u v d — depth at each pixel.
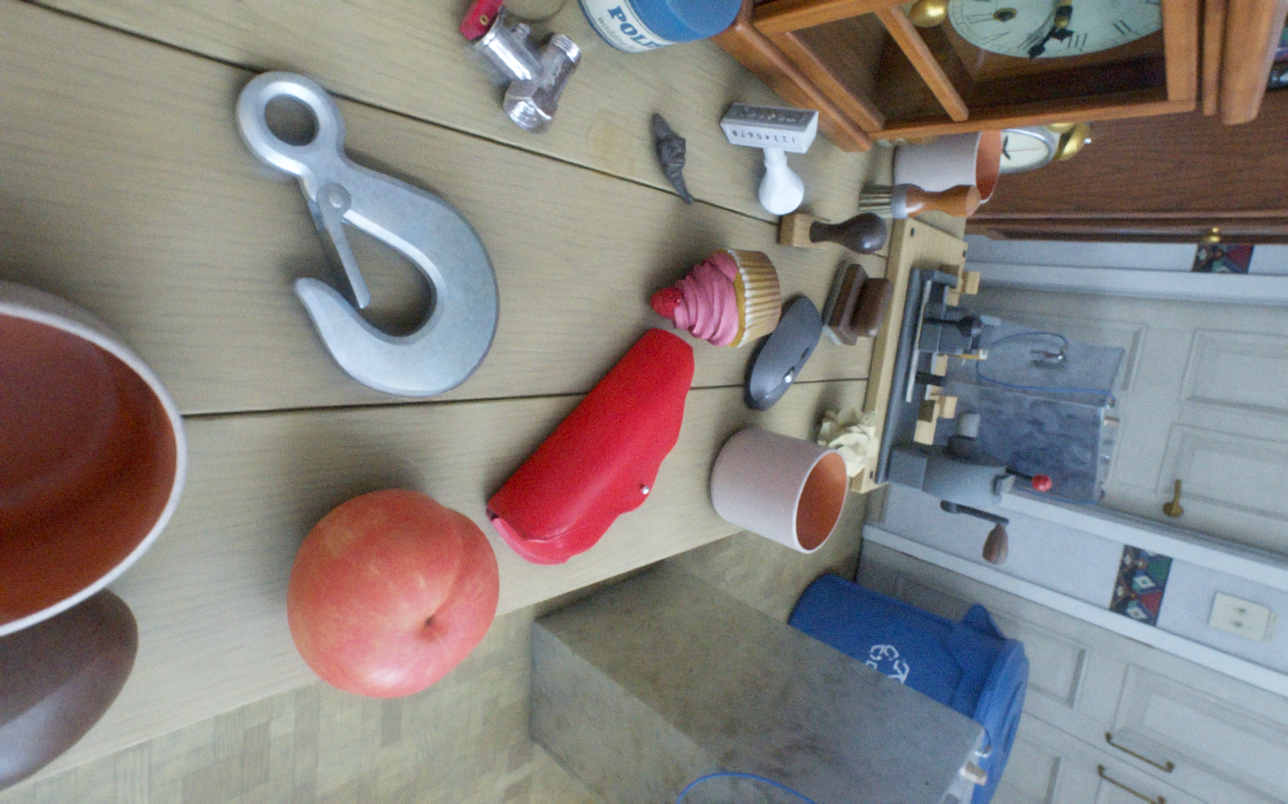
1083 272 2.113
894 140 0.556
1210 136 1.066
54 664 0.171
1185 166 1.088
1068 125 0.584
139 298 0.210
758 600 2.138
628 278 0.376
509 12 0.288
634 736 1.172
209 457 0.234
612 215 0.358
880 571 2.669
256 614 0.257
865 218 0.447
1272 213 1.015
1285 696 1.821
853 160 0.550
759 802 0.967
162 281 0.214
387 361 0.259
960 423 0.652
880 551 2.667
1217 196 1.061
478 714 1.321
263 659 0.262
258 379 0.241
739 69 0.415
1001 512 2.327
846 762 1.035
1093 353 1.681
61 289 0.196
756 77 0.429
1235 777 1.912
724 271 0.377
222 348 0.230
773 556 2.156
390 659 0.225
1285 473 1.877
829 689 1.216
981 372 1.794
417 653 0.231
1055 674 2.221
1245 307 1.921
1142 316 2.095
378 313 0.271
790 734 1.091
